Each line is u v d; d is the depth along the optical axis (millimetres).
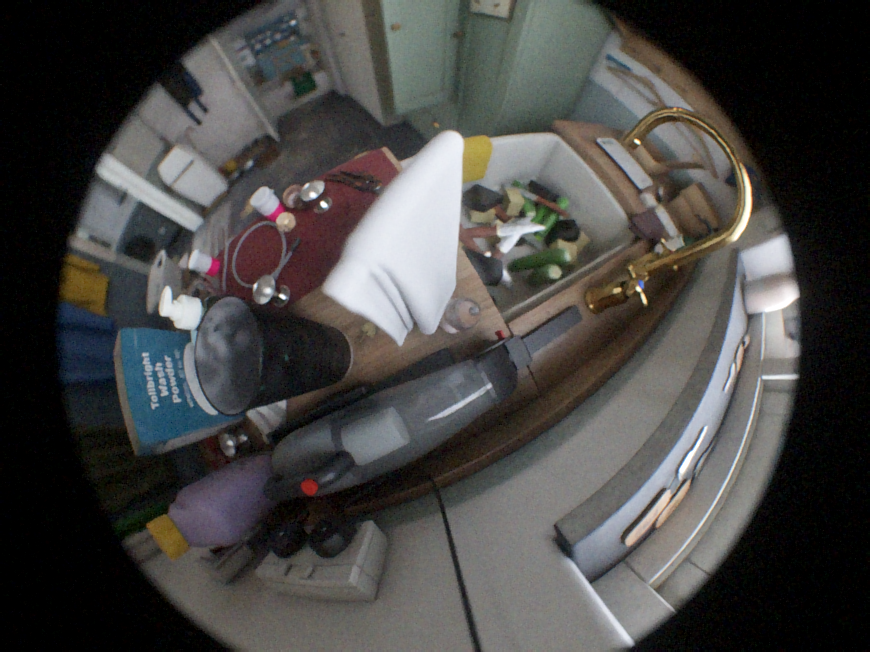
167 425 135
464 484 226
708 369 87
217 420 236
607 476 116
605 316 325
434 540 149
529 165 547
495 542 119
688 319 185
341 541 129
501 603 59
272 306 329
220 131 956
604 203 434
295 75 1717
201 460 697
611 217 439
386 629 51
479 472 237
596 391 247
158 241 1112
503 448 241
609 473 117
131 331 111
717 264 177
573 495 123
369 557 123
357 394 278
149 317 626
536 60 302
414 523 186
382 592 92
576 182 480
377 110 1251
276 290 288
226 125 946
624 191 357
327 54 824
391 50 355
